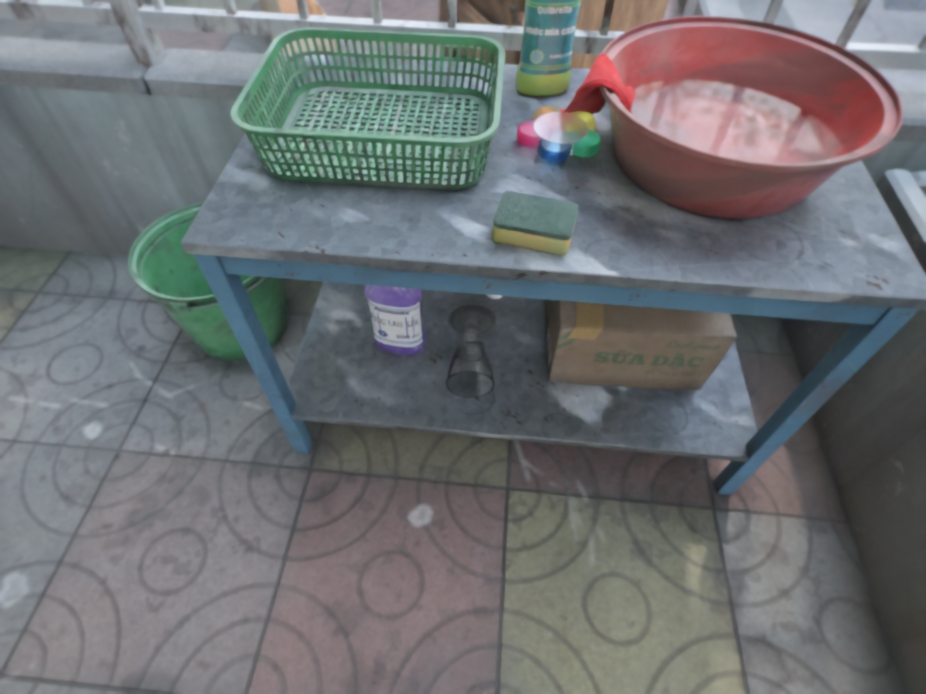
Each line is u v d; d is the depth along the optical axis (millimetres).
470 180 739
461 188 742
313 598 980
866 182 764
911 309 658
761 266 665
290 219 708
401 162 777
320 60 870
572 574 1008
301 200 731
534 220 663
